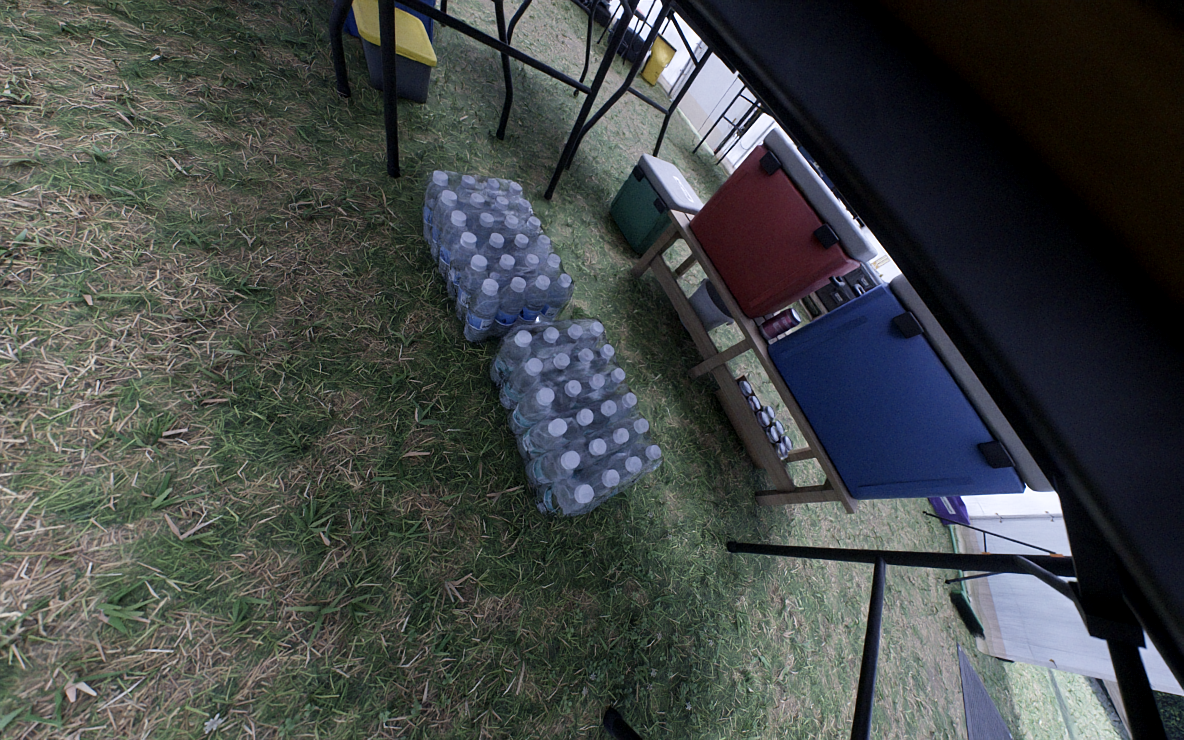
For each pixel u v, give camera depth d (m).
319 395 0.490
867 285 2.165
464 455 0.580
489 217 0.634
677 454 0.904
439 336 0.640
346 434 0.488
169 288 0.433
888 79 0.065
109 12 0.542
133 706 0.273
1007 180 0.056
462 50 1.296
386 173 0.767
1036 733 1.503
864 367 0.714
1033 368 0.059
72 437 0.324
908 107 0.064
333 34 0.679
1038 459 0.390
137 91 0.516
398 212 0.736
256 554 0.373
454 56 1.233
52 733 0.242
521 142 1.208
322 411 0.483
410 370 0.593
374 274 0.634
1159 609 0.056
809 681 0.780
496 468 0.603
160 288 0.427
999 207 0.058
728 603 0.762
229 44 0.657
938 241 0.066
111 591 0.296
